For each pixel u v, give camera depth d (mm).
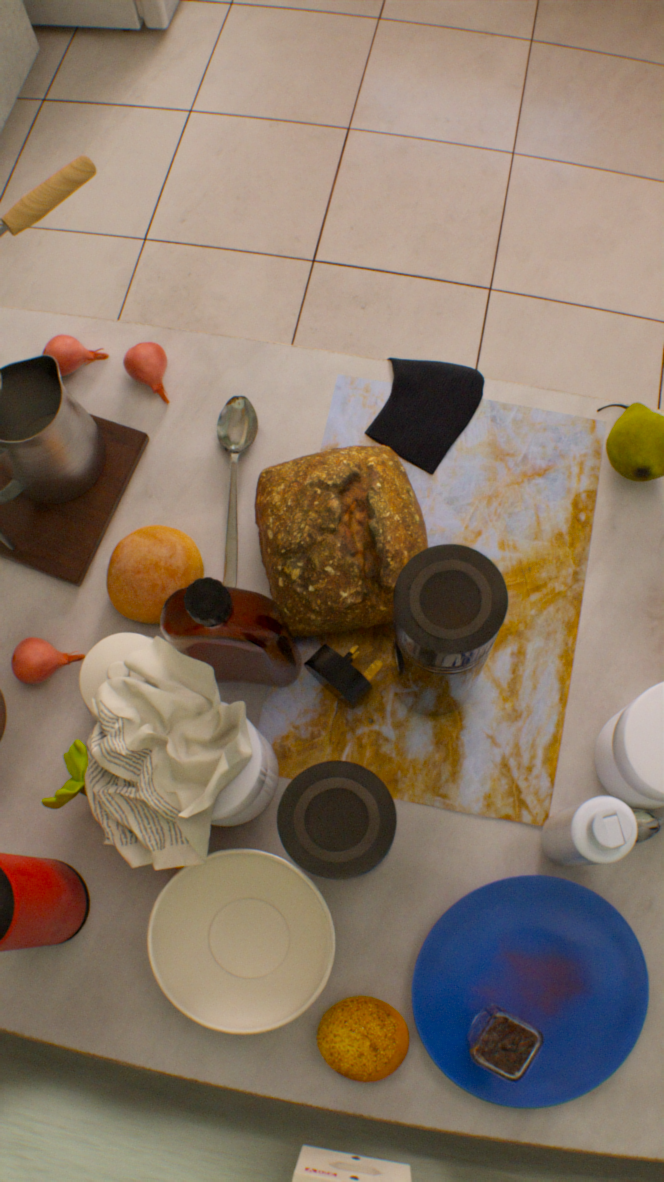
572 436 1000
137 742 785
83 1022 861
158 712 802
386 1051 820
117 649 877
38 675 915
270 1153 754
